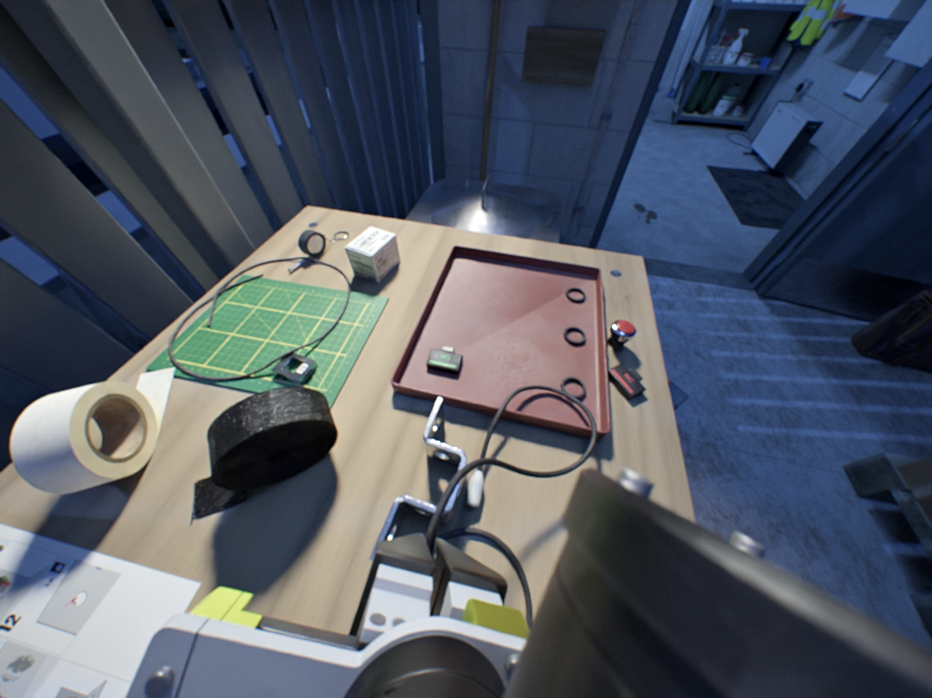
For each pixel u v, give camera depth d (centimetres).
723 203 229.8
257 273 49.0
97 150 42.0
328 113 83.3
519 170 151.7
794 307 160.1
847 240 134.1
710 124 346.3
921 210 119.2
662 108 339.8
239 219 64.0
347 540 26.7
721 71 306.8
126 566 25.3
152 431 31.6
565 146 139.4
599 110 127.0
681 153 290.4
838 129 226.0
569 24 110.8
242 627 9.2
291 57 69.5
